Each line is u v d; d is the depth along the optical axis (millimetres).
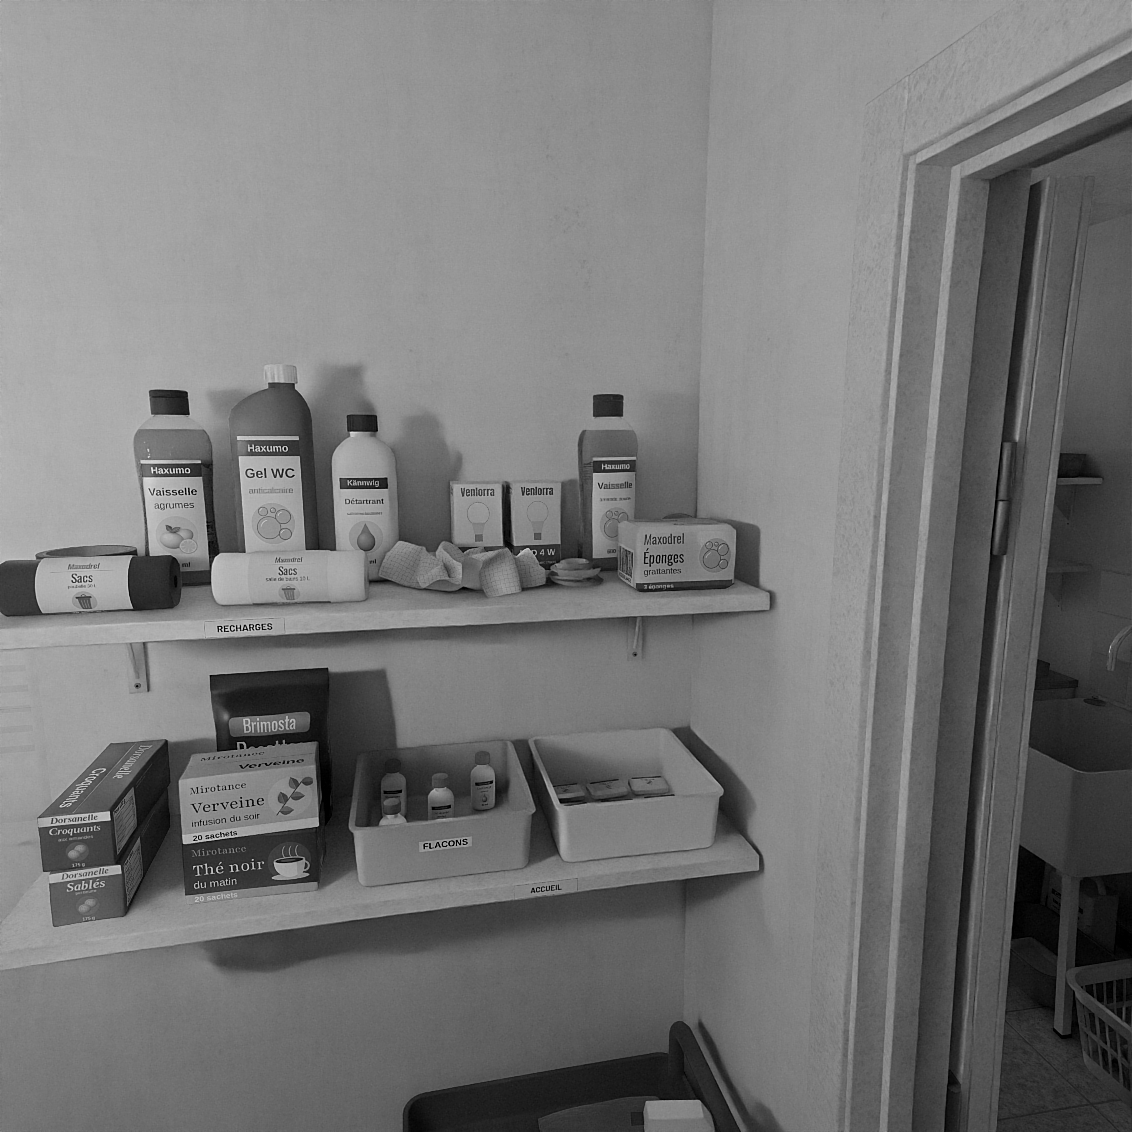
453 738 1110
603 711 1151
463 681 1099
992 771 751
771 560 903
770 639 913
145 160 918
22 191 899
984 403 684
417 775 1072
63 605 771
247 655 1033
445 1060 1193
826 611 790
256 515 910
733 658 1018
